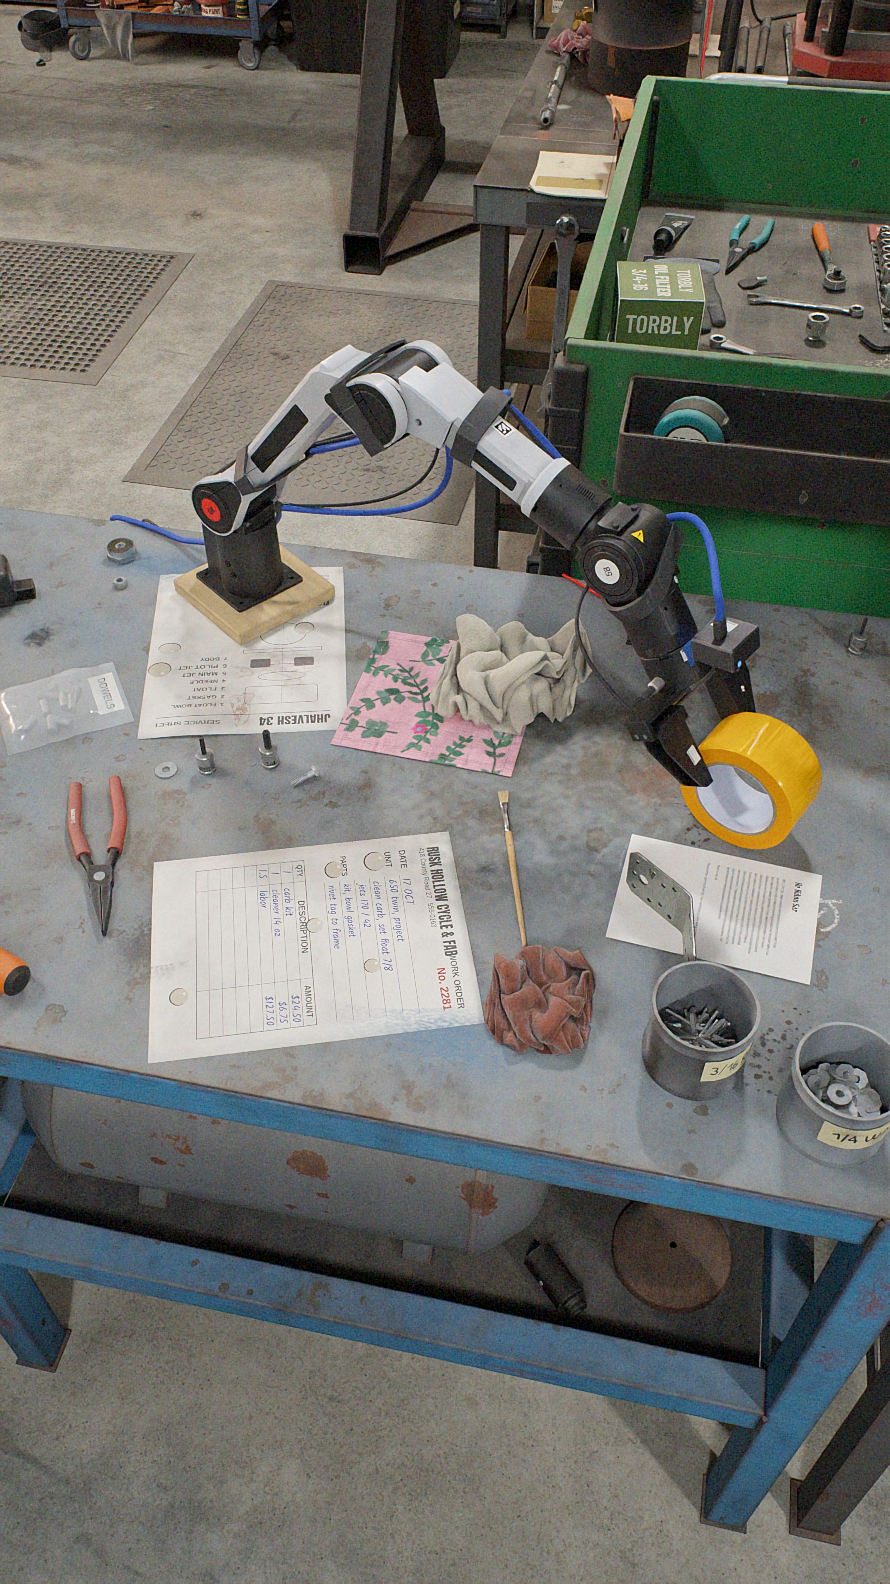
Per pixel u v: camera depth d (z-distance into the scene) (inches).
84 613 55.40
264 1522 61.63
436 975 41.84
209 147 188.22
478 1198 48.50
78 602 55.95
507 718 49.89
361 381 41.85
